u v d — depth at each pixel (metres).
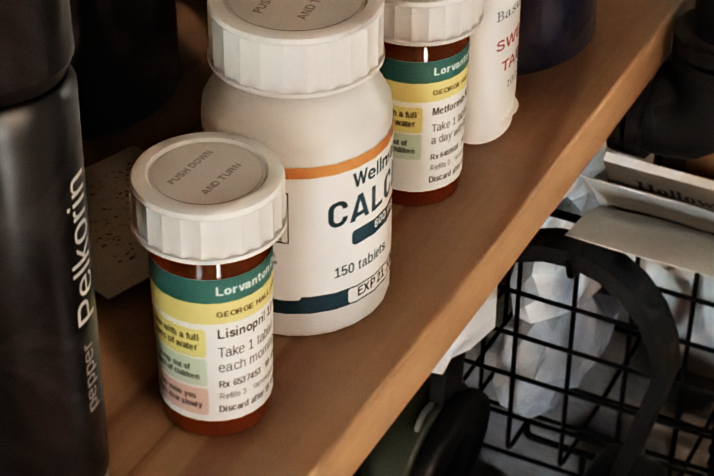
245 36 0.475
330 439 0.481
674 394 1.121
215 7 0.486
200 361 0.468
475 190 0.578
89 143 0.604
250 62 0.479
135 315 0.526
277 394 0.496
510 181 0.583
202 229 0.443
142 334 0.519
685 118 0.674
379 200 0.507
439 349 0.533
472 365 1.039
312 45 0.473
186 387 0.474
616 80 0.635
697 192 0.842
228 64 0.485
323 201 0.494
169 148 0.466
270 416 0.489
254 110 0.487
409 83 0.548
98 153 0.599
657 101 0.680
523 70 0.638
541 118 0.614
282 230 0.458
